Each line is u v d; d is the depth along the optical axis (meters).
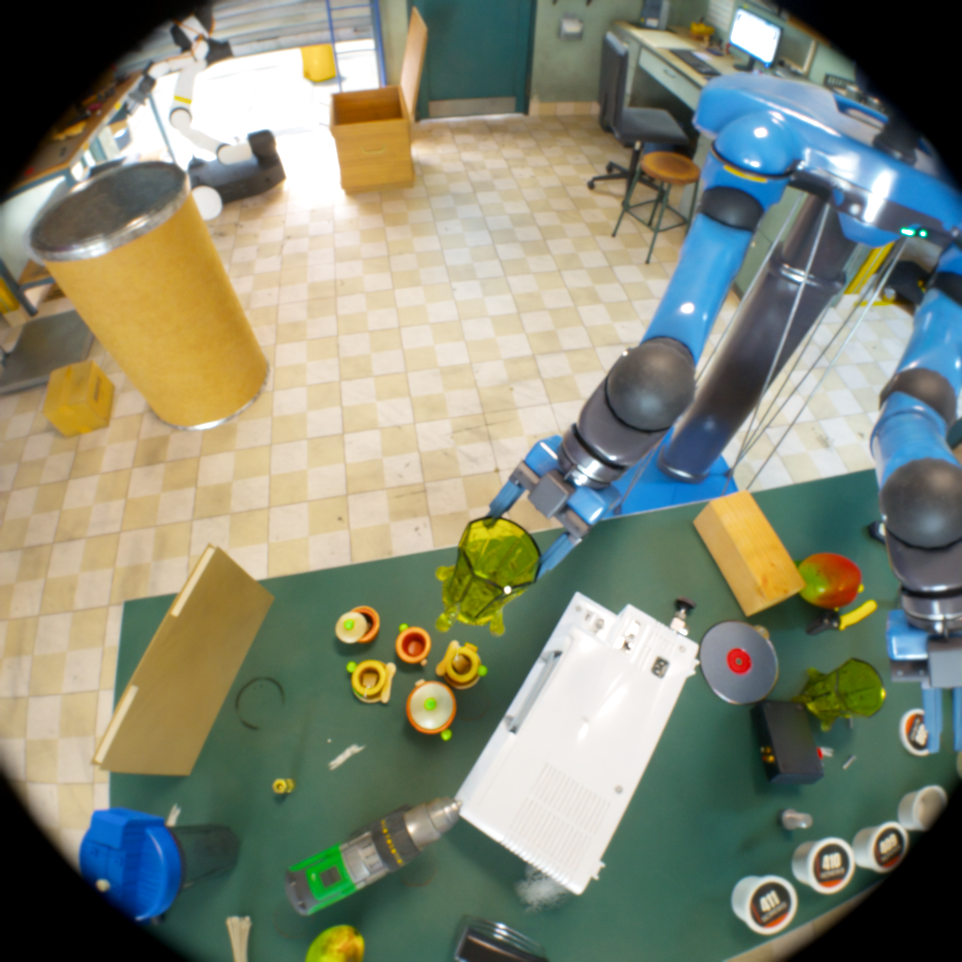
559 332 2.394
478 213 2.936
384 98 3.021
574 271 2.650
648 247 2.795
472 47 3.260
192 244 1.542
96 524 1.808
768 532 0.862
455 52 3.270
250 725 0.762
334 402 2.139
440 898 0.646
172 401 1.893
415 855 0.514
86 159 2.967
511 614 0.868
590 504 0.455
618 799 0.605
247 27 2.730
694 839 0.687
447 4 2.974
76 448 1.994
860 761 0.737
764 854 0.672
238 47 2.826
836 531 0.964
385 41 3.102
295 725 0.765
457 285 2.566
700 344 0.695
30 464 1.947
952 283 0.681
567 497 0.444
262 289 2.538
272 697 0.786
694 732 0.770
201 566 0.662
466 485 1.934
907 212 0.641
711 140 2.445
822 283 0.943
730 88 0.697
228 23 2.667
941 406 0.528
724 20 2.740
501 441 2.048
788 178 0.692
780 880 0.600
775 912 0.579
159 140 3.623
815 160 0.671
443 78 3.416
